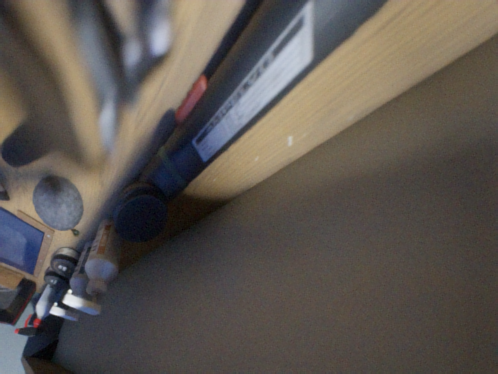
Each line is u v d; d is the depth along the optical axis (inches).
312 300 4.85
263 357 4.98
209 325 6.47
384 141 5.82
